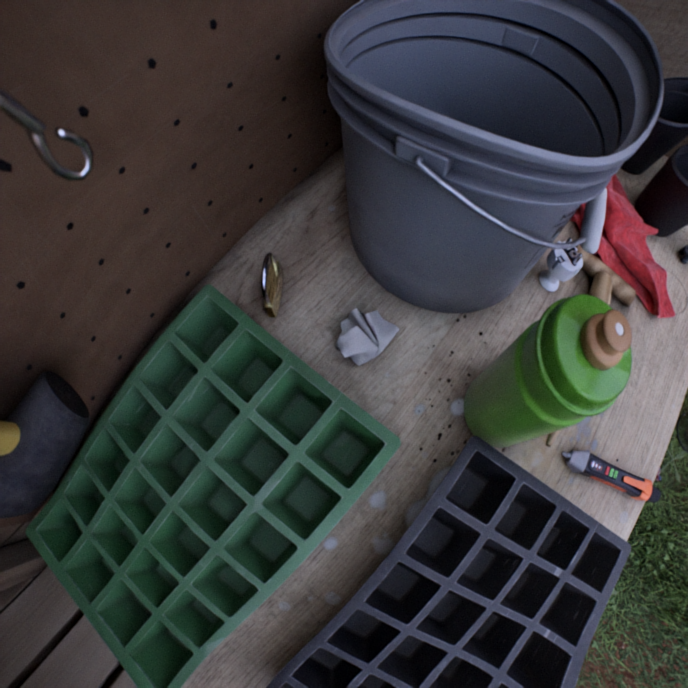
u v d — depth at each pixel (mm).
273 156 338
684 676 950
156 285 317
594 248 250
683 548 1031
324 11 232
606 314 168
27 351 207
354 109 214
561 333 190
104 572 298
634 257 385
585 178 180
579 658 239
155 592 277
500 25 248
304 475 344
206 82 206
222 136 264
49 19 131
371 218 308
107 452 329
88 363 284
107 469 325
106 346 297
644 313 392
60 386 221
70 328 242
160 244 289
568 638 251
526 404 229
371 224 316
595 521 276
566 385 186
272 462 349
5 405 210
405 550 280
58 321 225
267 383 320
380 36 250
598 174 182
